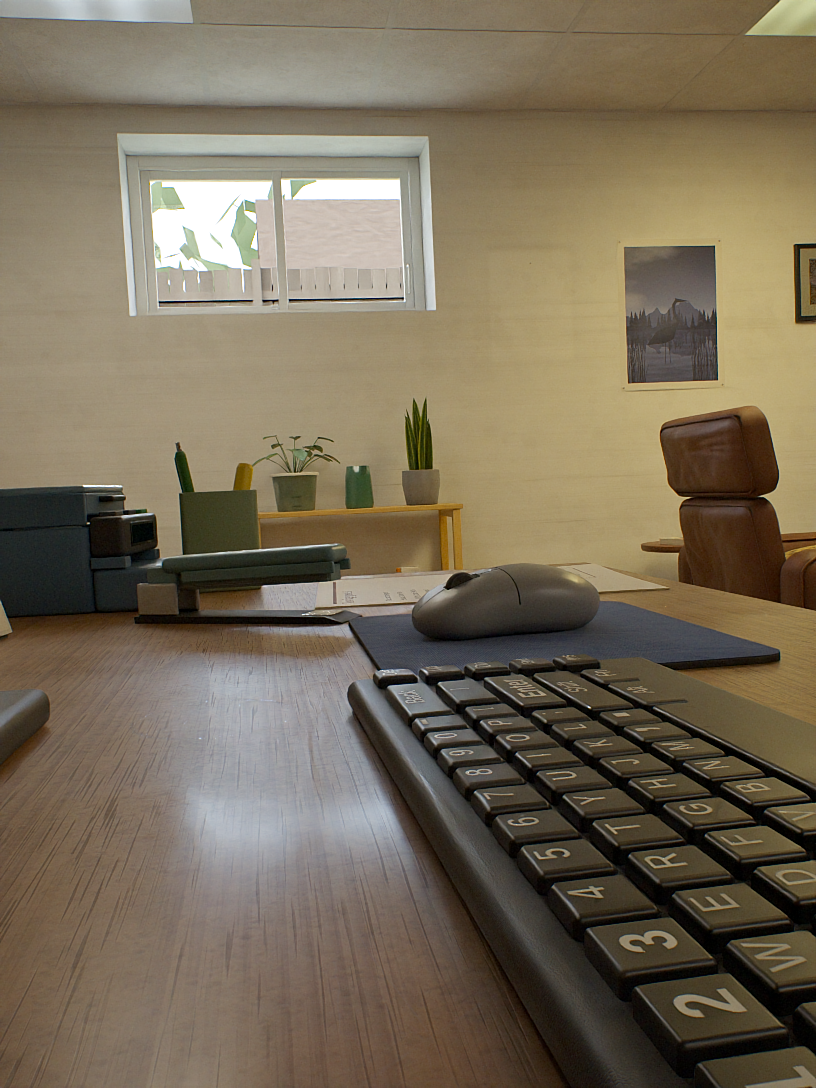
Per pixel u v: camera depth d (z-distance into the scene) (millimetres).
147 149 3878
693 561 3254
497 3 3043
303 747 342
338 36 3210
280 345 3832
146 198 3994
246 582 687
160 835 260
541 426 4009
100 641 627
